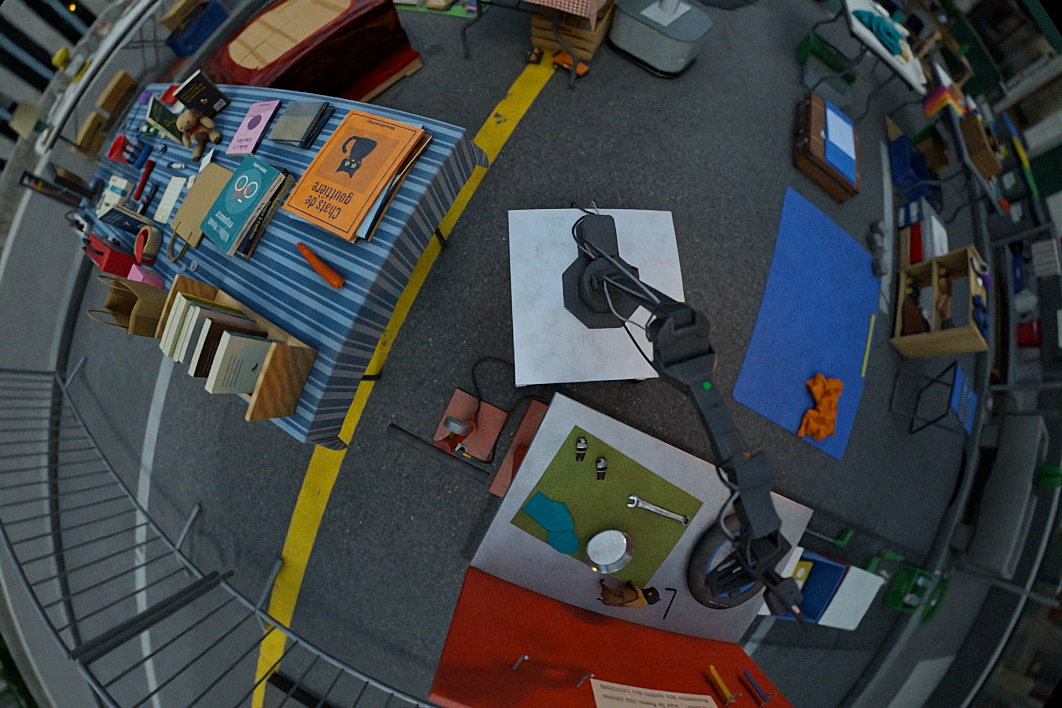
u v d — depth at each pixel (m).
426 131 0.702
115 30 0.728
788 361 1.412
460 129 0.713
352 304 0.684
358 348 0.749
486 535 0.769
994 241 1.332
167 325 0.478
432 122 0.715
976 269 0.830
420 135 0.672
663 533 0.765
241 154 0.708
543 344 0.930
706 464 0.780
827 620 1.057
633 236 0.951
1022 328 1.010
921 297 1.443
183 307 0.480
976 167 0.771
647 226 0.953
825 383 1.347
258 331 0.632
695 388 0.515
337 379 0.713
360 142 0.670
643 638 0.678
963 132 0.777
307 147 0.705
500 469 1.381
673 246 0.949
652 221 0.955
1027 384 0.862
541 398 1.400
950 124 0.883
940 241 1.137
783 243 1.454
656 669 0.556
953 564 1.170
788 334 1.421
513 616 0.621
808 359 1.413
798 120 1.493
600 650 0.588
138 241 0.646
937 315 1.095
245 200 0.636
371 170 0.664
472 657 0.454
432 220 0.810
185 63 1.453
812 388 1.353
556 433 0.786
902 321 1.376
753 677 0.557
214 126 0.685
